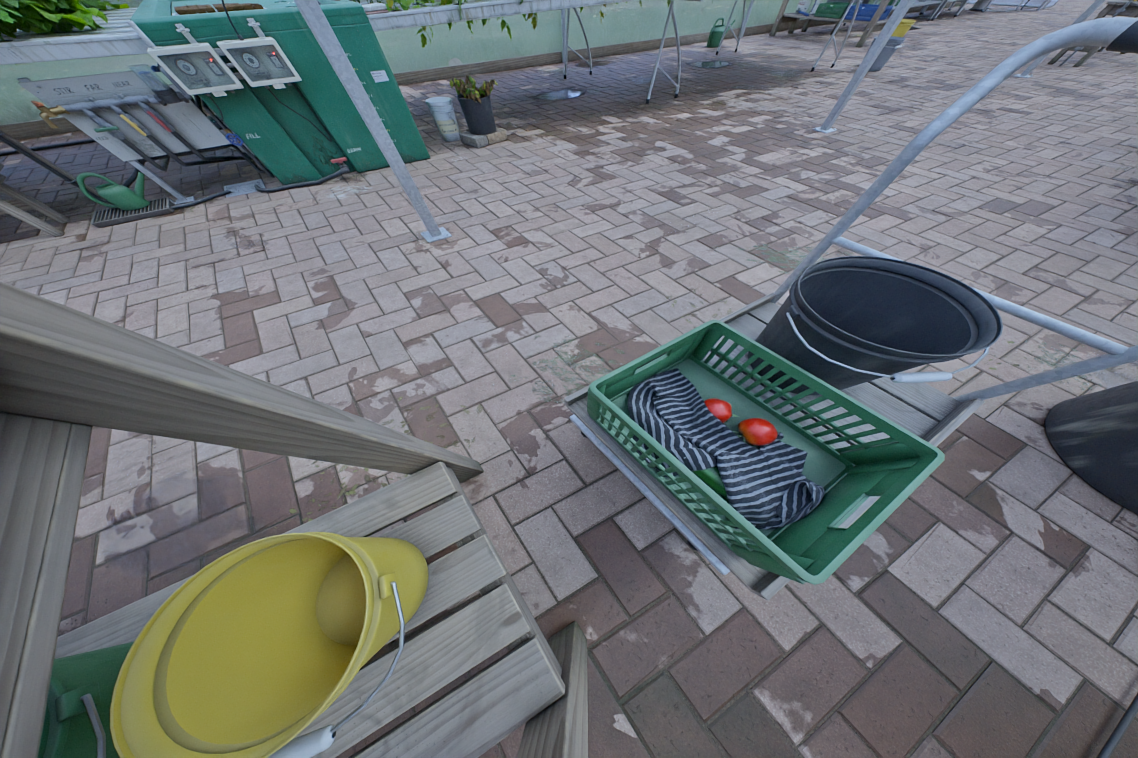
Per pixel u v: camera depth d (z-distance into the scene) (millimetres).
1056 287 1189
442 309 1184
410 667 401
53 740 263
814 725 541
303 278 1321
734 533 408
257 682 330
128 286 1309
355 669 285
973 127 2179
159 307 1225
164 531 745
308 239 1501
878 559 683
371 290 1261
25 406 171
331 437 339
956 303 493
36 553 149
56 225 1622
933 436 551
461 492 592
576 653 504
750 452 539
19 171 2057
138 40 1268
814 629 618
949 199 1601
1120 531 705
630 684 575
